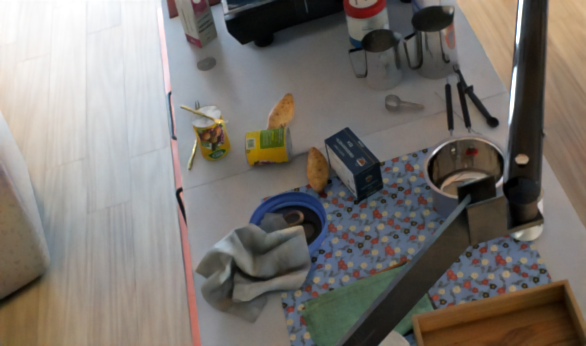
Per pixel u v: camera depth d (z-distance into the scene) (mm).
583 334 1611
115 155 3776
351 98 2272
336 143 2043
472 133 1949
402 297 1158
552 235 1841
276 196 2033
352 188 2017
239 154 2208
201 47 2553
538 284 1762
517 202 1077
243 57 2487
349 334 1186
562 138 3325
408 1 2502
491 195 1109
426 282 1150
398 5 2512
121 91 4085
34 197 3615
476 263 1828
